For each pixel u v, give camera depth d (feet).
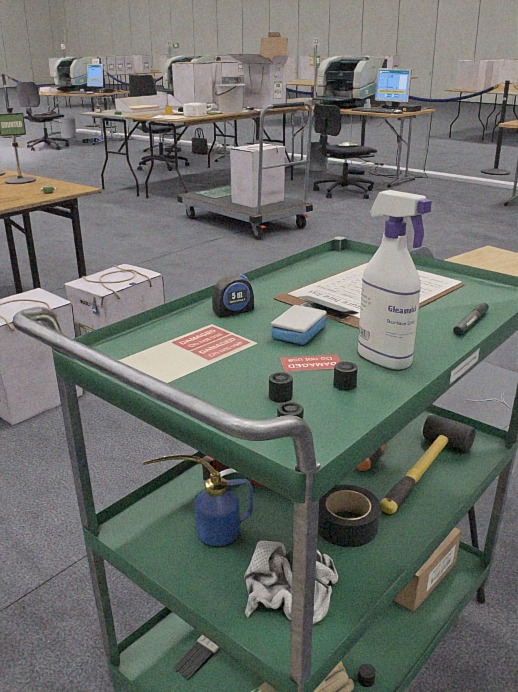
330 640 3.058
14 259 11.972
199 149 27.684
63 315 8.240
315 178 22.662
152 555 3.588
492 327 3.589
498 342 3.459
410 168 24.418
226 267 13.786
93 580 3.879
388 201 2.893
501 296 4.024
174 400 2.214
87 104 53.064
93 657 5.028
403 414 2.718
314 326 3.454
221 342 3.429
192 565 3.518
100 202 19.588
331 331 3.557
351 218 17.506
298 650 2.664
